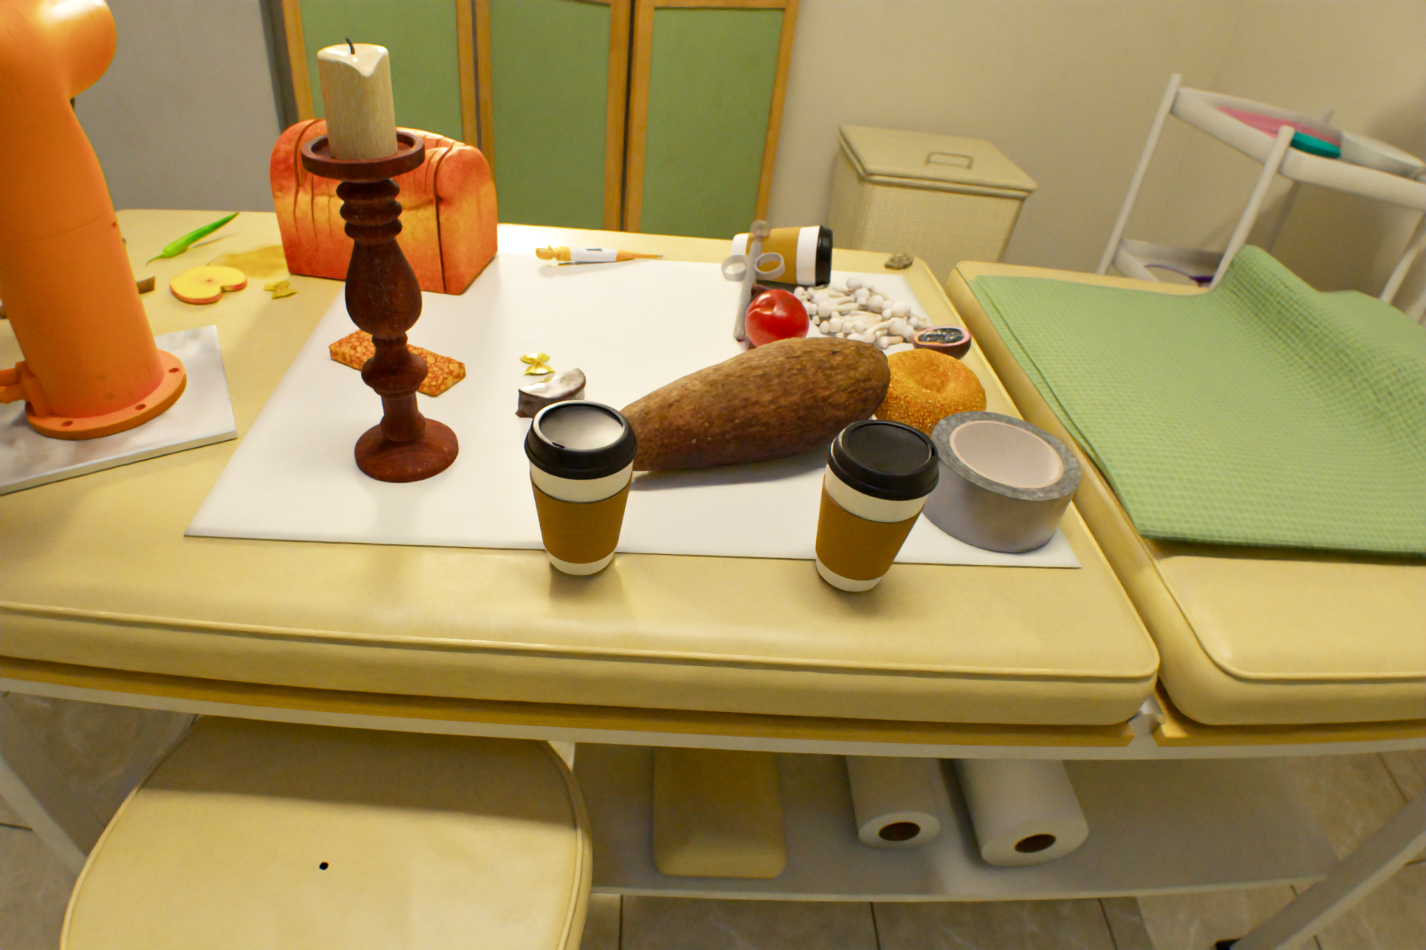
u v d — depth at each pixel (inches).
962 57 73.81
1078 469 21.87
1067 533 22.88
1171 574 22.09
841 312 32.12
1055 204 82.84
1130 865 32.37
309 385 25.89
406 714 20.27
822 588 20.42
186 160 74.30
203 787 22.14
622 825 32.77
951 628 19.64
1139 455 24.66
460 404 25.64
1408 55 49.03
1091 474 26.19
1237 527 22.52
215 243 34.58
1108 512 24.90
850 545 18.89
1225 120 48.88
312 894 19.96
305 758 23.13
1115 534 24.33
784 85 71.94
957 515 21.79
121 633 18.37
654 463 22.31
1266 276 31.85
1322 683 19.45
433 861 21.03
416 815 22.02
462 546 20.54
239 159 74.00
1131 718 21.01
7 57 16.16
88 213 19.85
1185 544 22.86
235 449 23.07
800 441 23.00
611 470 17.44
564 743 46.60
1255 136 46.06
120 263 21.45
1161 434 25.69
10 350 26.66
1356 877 30.68
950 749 22.09
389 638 18.44
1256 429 26.78
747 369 22.63
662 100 66.86
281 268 32.66
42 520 20.11
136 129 72.48
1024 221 84.19
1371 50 52.96
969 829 33.54
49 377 21.52
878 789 31.62
